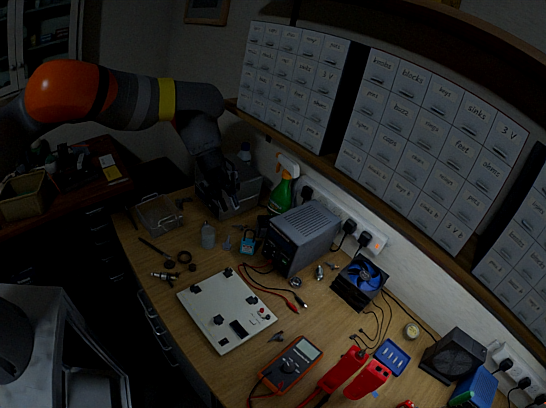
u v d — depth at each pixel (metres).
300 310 0.692
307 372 0.556
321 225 0.746
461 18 0.257
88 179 1.067
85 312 1.287
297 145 0.648
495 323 0.508
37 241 1.428
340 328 0.664
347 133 0.539
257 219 0.863
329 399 0.505
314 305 0.711
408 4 0.325
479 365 0.449
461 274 0.417
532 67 0.230
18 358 0.323
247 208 0.944
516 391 0.434
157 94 0.513
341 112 0.574
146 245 0.755
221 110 0.657
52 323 0.455
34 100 0.278
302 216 0.760
